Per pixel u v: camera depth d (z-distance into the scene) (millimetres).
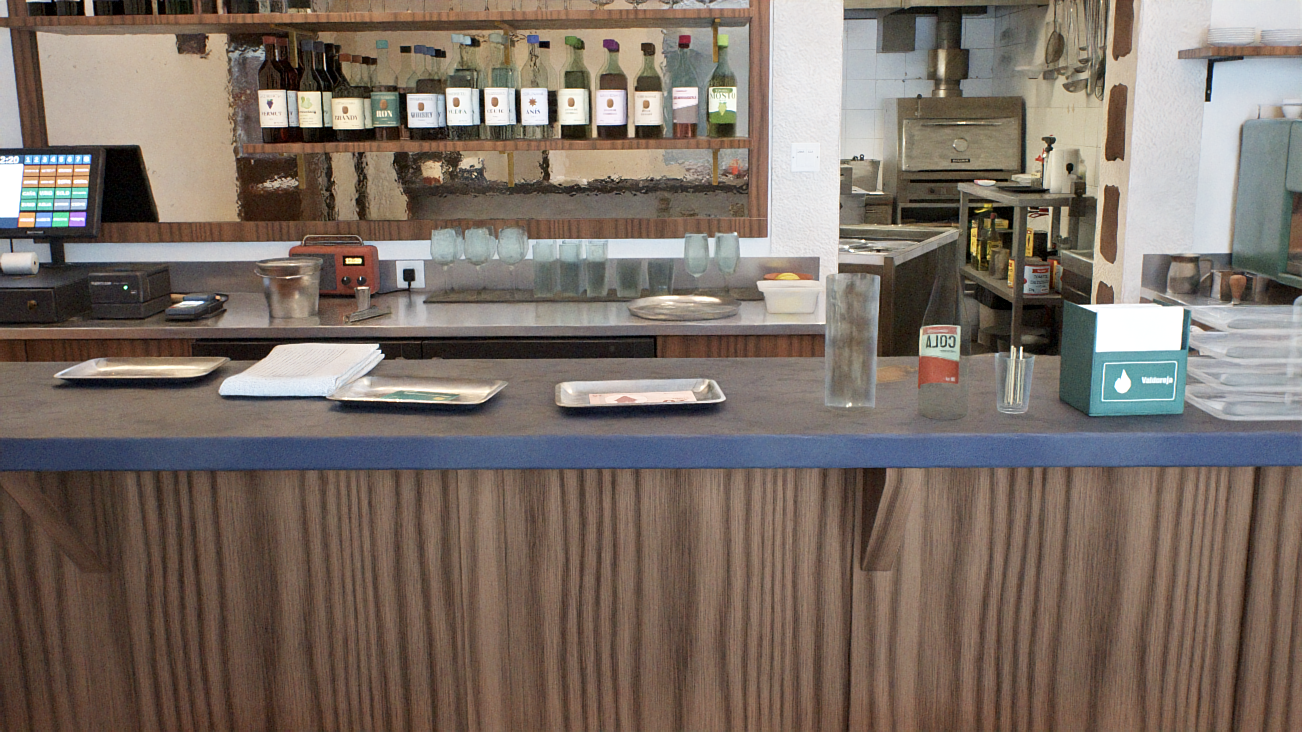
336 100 3449
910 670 1599
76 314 3336
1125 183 3668
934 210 8255
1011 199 5754
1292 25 3549
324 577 1590
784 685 1607
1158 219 3658
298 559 1586
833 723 1617
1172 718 1605
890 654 1583
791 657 1599
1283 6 3539
